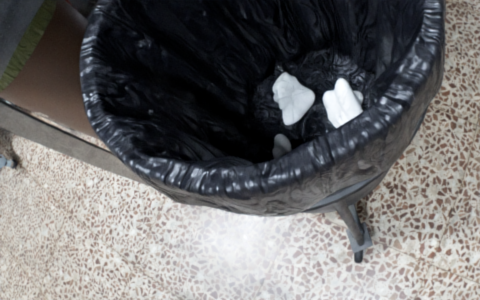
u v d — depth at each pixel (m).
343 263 0.872
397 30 0.401
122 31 0.530
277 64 0.932
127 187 1.198
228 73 0.837
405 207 0.850
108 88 0.467
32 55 0.798
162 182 0.366
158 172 0.366
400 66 0.307
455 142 0.837
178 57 0.639
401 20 0.376
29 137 0.558
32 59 0.804
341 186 0.382
